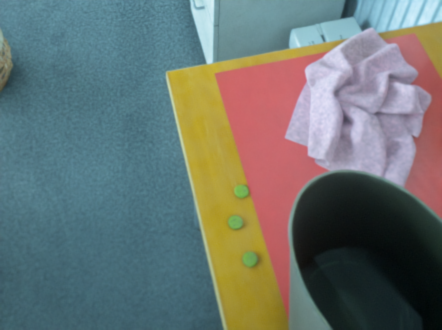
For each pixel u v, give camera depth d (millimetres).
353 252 932
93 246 1762
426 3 1513
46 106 2081
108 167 1927
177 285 1688
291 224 763
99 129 2018
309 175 1122
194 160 1146
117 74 2165
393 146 1143
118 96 2104
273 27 1903
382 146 1127
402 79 1256
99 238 1778
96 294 1675
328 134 1144
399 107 1178
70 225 1805
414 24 1581
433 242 792
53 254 1749
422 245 817
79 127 2024
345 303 895
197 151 1159
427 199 1088
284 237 1047
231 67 1288
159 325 1621
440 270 795
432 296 825
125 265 1726
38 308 1653
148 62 2198
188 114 1213
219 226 1062
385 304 879
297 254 880
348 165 1129
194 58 2207
